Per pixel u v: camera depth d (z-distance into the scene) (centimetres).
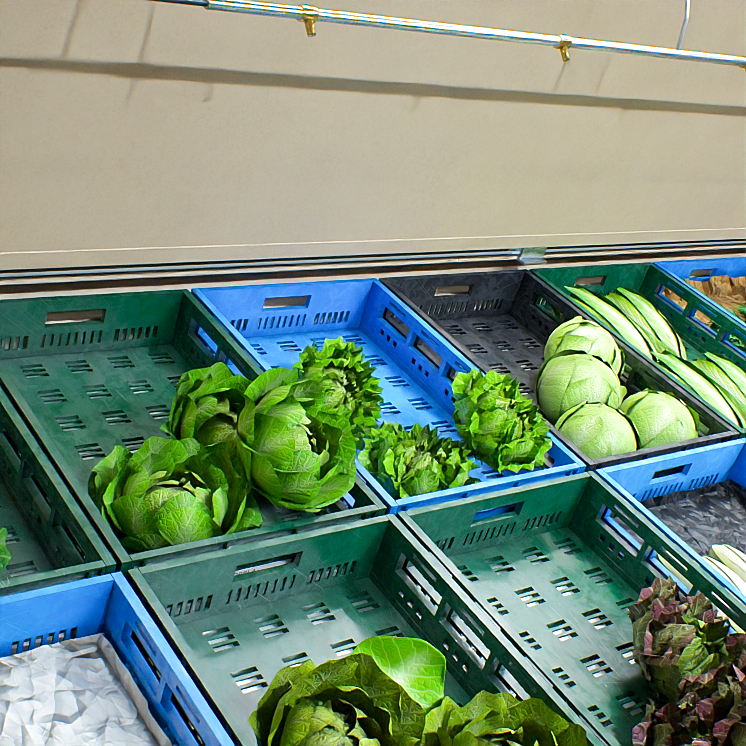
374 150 203.4
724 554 190.1
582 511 189.3
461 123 211.3
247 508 160.6
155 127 176.1
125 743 130.3
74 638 139.3
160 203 184.8
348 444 167.2
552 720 137.5
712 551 192.2
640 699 161.4
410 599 163.6
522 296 251.8
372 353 223.1
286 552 153.0
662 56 199.2
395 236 219.0
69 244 179.8
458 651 153.5
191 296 200.1
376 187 208.9
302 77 185.8
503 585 174.2
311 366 191.5
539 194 235.1
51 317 194.8
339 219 208.4
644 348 241.8
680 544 177.5
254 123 185.8
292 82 185.3
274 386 165.5
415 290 233.7
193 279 210.5
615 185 247.2
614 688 161.7
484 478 197.3
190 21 168.9
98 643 140.2
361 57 189.9
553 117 224.0
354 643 154.8
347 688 130.0
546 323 247.1
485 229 232.2
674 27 228.1
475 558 177.8
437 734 137.0
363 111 196.9
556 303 244.7
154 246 189.1
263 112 185.5
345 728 129.8
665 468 200.1
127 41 165.3
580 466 188.7
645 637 156.1
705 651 161.3
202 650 146.1
